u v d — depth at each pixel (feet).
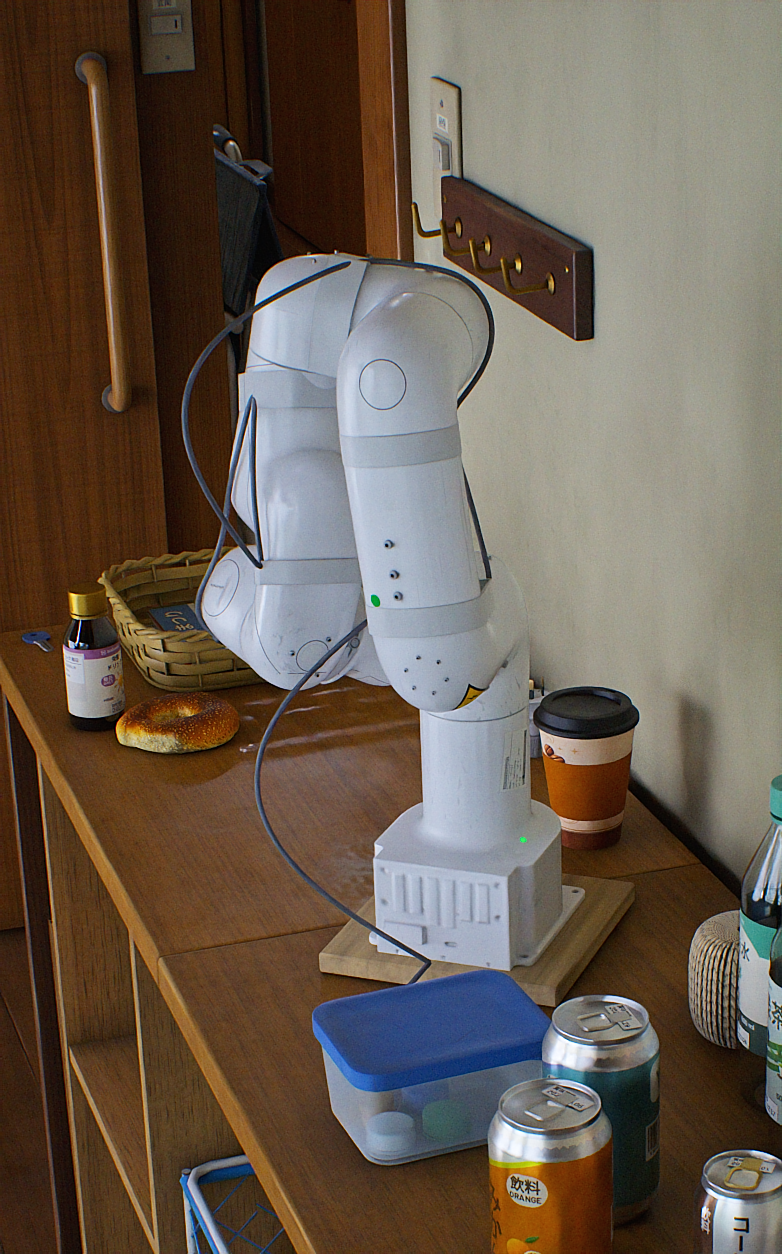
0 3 12.135
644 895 7.077
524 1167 5.188
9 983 13.309
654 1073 5.552
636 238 7.206
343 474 6.318
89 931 9.027
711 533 7.026
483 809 6.603
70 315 12.744
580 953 6.661
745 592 6.876
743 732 7.025
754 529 6.764
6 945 13.685
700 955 6.281
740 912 5.946
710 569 7.069
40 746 8.185
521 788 6.641
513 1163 5.199
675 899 7.051
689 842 7.502
